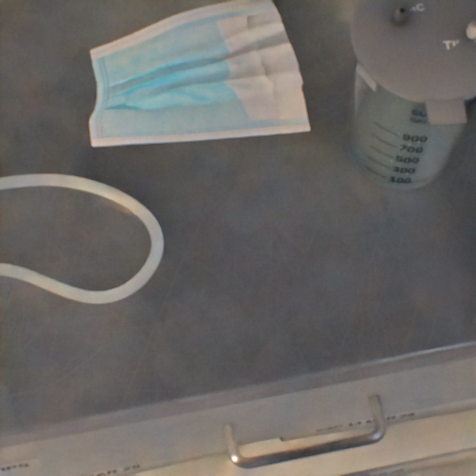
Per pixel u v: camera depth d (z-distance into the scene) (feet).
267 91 3.573
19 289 3.308
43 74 3.573
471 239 3.414
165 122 3.519
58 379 3.214
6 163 3.455
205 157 3.485
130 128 3.508
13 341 3.250
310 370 3.248
